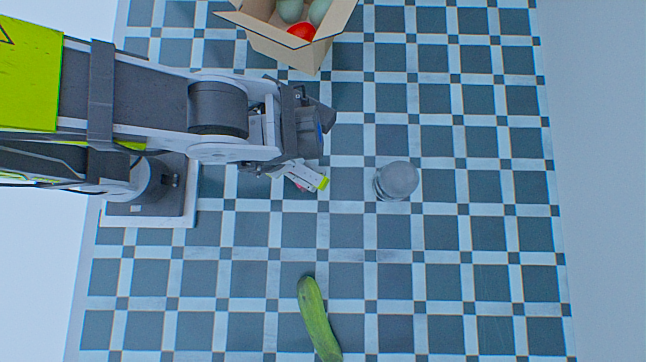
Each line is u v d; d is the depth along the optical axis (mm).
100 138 171
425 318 507
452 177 548
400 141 559
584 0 496
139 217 518
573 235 508
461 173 550
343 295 511
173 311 504
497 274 520
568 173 521
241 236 526
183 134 209
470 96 576
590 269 475
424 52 590
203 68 579
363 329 503
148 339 496
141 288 509
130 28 591
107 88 179
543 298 515
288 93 266
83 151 333
